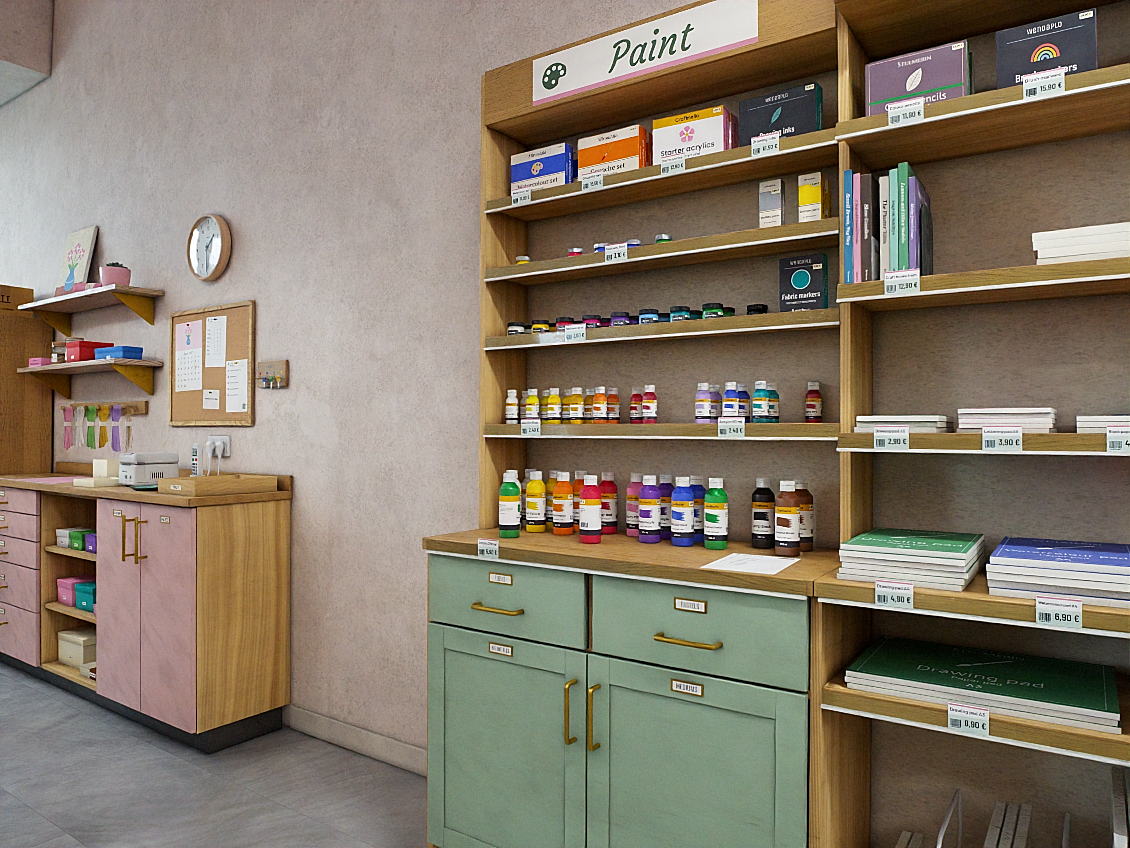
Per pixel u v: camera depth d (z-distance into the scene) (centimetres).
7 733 283.2
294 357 295.6
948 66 148.8
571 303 222.6
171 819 222.4
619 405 206.5
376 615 268.2
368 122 273.7
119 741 278.1
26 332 401.8
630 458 211.1
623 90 193.1
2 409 392.6
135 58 369.4
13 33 407.6
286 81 301.0
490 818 184.7
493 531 210.3
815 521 182.6
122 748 272.0
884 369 174.2
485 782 185.6
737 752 149.9
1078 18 136.2
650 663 162.9
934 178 168.6
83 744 274.8
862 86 170.2
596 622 168.4
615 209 214.7
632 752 163.0
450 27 251.9
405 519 260.7
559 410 208.7
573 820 170.7
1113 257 128.7
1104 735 118.7
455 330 248.9
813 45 169.4
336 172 283.1
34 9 415.8
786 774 143.9
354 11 278.9
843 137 150.5
